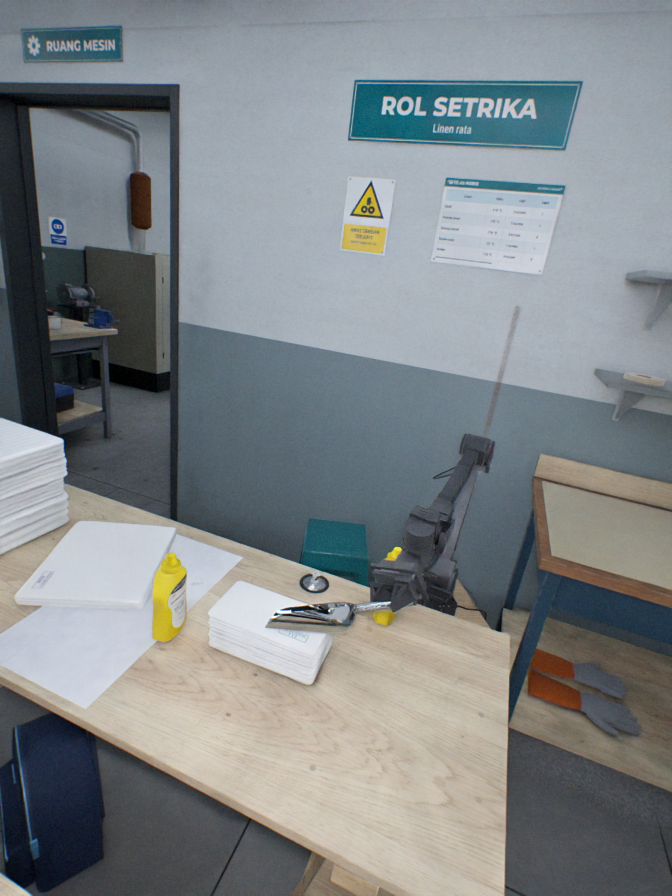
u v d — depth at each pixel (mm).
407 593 829
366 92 1738
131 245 5549
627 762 1444
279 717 849
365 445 2161
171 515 2723
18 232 2615
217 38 1872
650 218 1553
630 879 1340
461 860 673
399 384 2020
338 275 1977
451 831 707
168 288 4960
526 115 1587
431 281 1853
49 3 2082
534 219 1666
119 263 4858
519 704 1597
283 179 1942
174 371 2415
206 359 2333
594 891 1301
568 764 1646
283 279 2069
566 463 1845
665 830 1479
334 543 1973
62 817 1106
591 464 1839
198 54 1917
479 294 1804
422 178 1758
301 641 915
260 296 2131
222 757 768
